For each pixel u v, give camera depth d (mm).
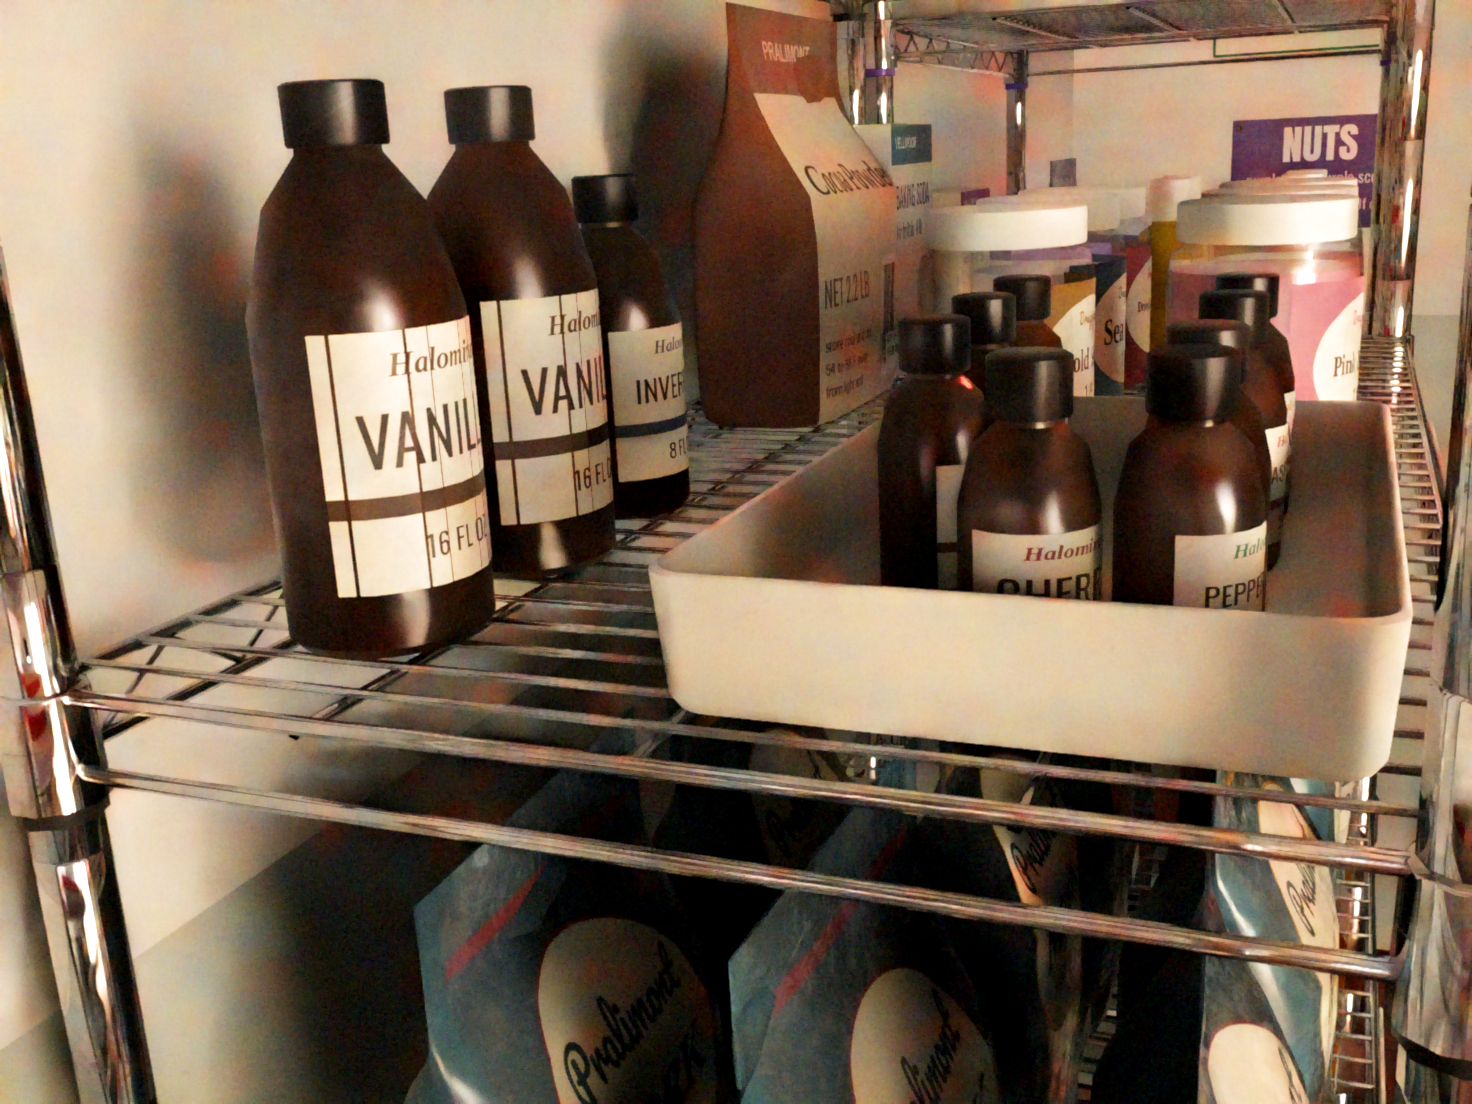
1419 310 2264
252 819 638
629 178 633
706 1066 636
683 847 696
